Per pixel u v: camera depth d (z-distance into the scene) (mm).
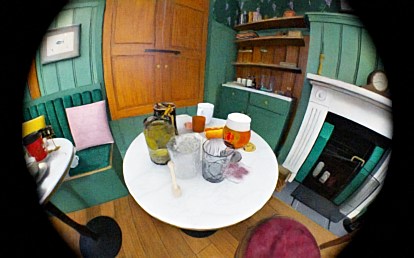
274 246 233
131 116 1010
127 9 562
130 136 1098
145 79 974
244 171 308
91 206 536
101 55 619
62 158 216
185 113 1480
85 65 570
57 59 357
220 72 1591
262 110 1182
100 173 566
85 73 596
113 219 526
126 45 730
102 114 672
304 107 858
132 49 773
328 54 543
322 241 345
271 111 1105
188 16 931
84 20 387
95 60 601
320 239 368
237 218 181
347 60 425
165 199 212
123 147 1076
